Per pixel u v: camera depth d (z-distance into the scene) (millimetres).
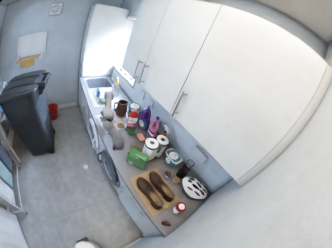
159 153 1128
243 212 299
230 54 472
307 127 275
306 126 288
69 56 1681
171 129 1309
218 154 630
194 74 634
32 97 829
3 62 595
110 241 1039
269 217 171
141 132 1361
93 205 1306
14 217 421
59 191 1190
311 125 249
